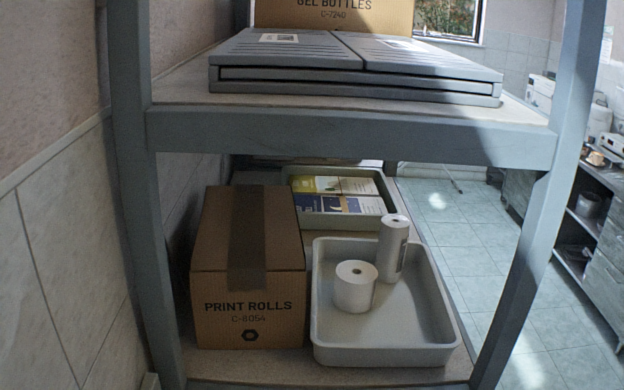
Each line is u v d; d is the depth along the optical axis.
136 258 0.419
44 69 0.257
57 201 0.288
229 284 0.541
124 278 0.428
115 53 0.333
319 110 0.379
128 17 0.321
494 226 3.653
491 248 3.313
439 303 0.649
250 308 0.562
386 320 0.656
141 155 0.373
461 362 0.578
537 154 0.380
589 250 2.956
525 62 4.041
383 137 0.373
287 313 0.573
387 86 0.429
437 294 0.665
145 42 0.346
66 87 0.291
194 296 0.542
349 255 0.796
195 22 0.676
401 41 0.653
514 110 0.437
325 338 0.616
